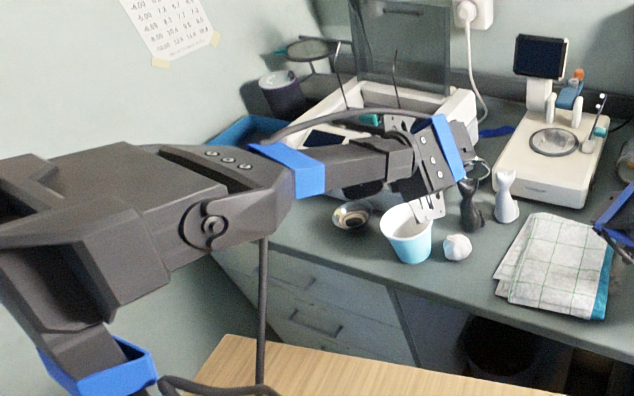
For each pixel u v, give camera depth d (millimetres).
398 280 715
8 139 661
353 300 897
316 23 1175
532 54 852
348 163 310
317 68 1219
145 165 214
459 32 1052
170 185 200
